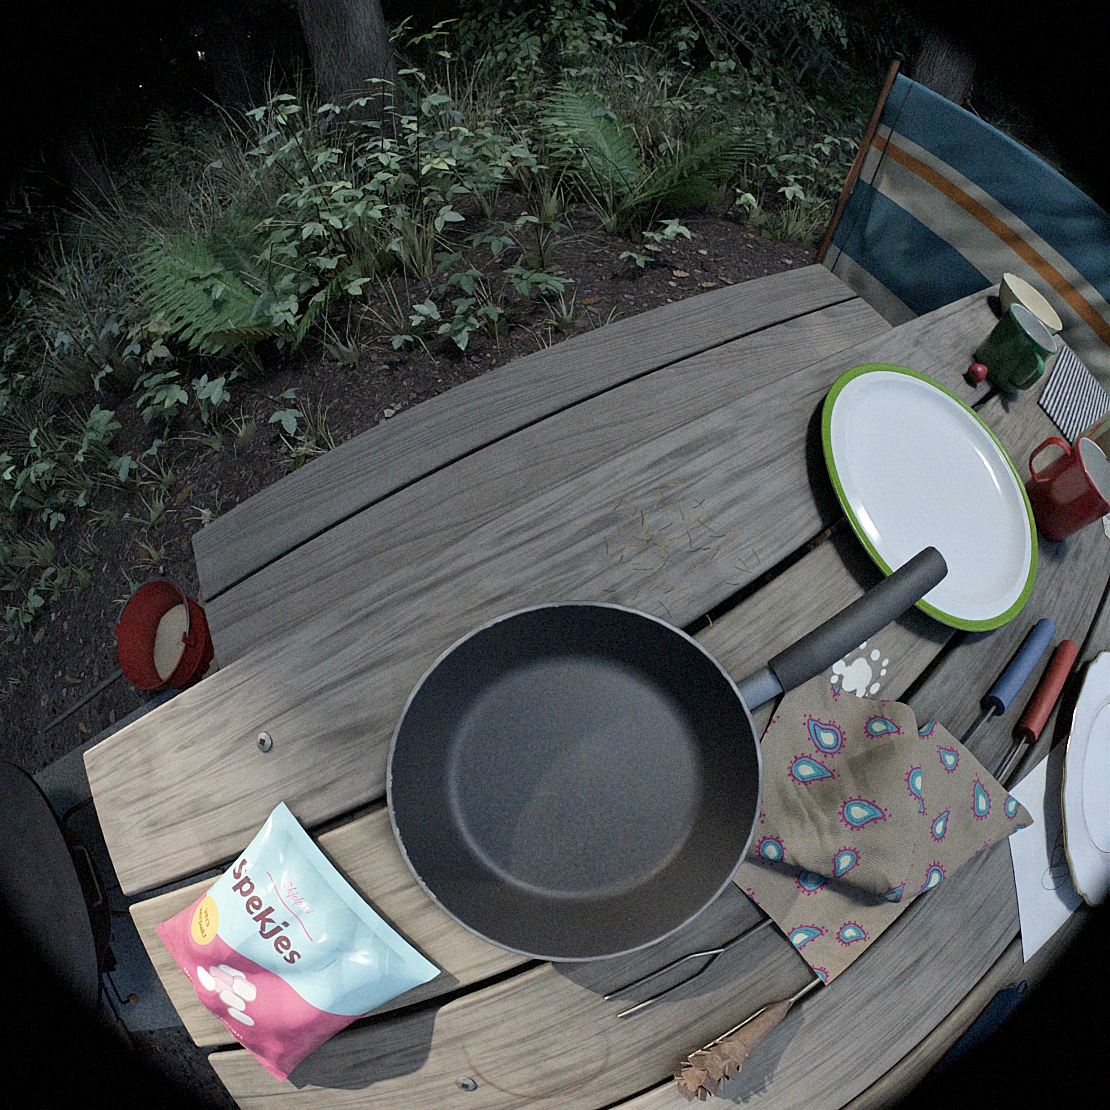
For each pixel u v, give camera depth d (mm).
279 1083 162
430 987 209
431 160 1449
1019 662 258
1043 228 478
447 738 268
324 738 275
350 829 252
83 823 803
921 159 633
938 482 331
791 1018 188
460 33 1657
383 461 698
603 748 270
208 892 205
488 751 271
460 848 241
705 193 1361
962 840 213
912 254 829
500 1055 188
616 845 247
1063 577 301
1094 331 484
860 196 855
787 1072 167
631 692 283
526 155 1179
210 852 237
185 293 1108
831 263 1084
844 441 336
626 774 264
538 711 280
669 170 1584
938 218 699
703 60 2491
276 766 266
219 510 1177
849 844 206
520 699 283
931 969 185
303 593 618
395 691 287
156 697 971
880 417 357
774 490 339
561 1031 196
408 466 692
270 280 1201
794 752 264
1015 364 356
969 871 213
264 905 199
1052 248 485
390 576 318
